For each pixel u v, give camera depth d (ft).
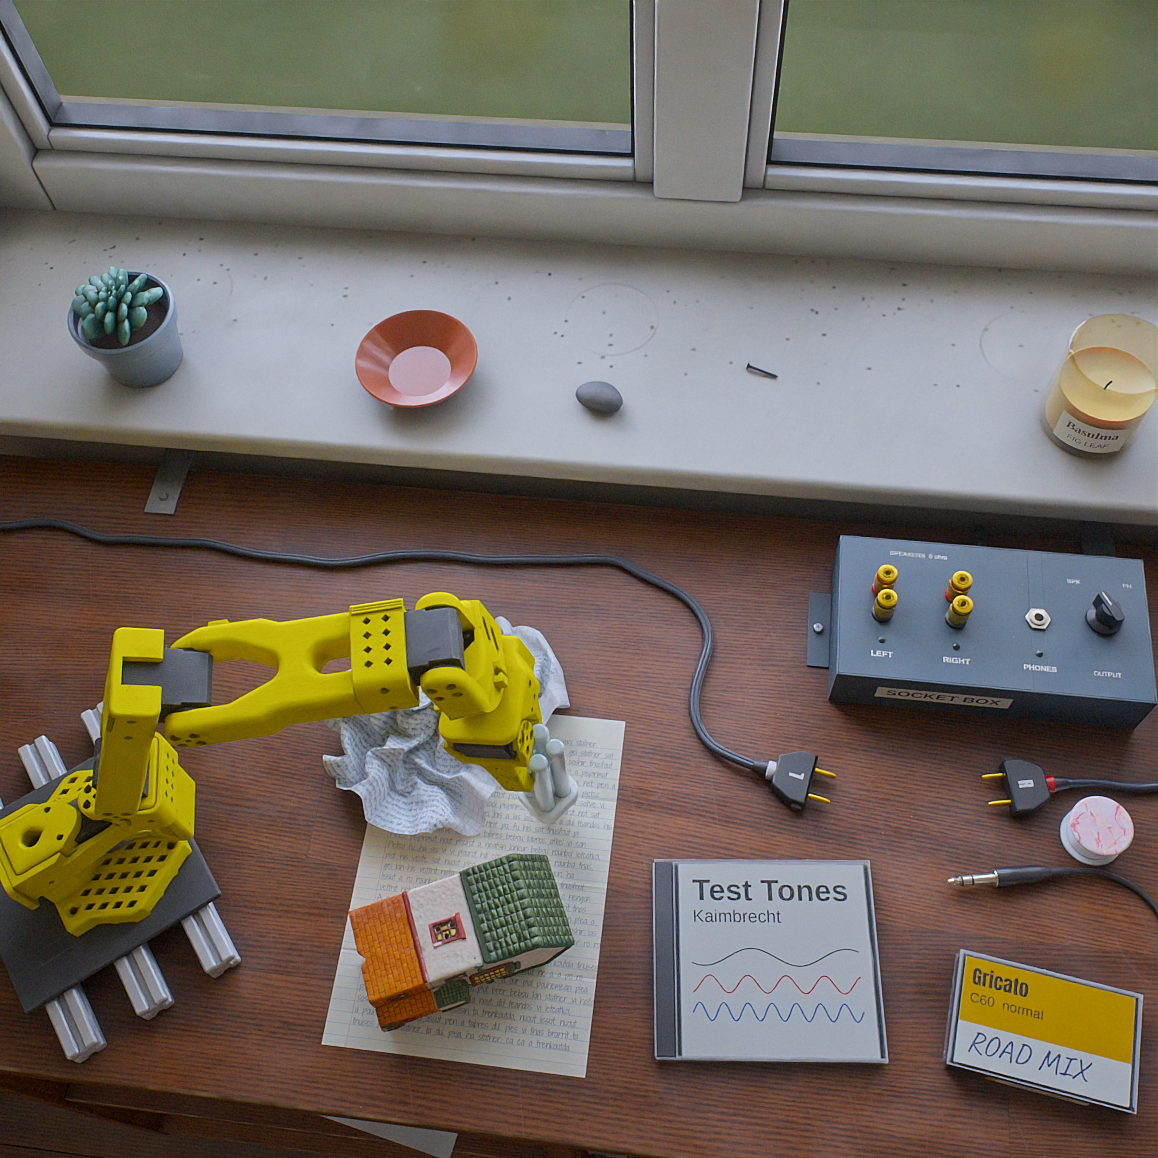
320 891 2.802
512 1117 2.561
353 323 3.326
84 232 3.530
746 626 3.066
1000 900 2.723
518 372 3.223
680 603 3.104
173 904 2.716
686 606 3.099
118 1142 5.194
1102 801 2.735
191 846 2.776
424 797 2.837
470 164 3.301
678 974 2.669
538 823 2.852
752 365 3.199
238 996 2.701
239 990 2.707
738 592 3.111
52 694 3.066
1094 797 2.740
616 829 2.838
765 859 2.790
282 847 2.854
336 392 3.220
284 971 2.722
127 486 3.349
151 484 3.348
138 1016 2.691
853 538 2.996
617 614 3.098
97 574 3.222
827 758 2.895
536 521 3.237
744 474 3.044
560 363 3.230
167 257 3.470
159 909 2.712
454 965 2.544
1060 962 2.655
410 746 2.879
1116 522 3.003
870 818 2.823
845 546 2.987
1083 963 2.652
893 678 2.820
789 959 2.656
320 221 3.482
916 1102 2.539
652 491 3.371
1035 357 3.169
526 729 2.359
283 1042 2.652
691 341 3.245
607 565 3.165
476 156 3.289
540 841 2.832
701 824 2.834
